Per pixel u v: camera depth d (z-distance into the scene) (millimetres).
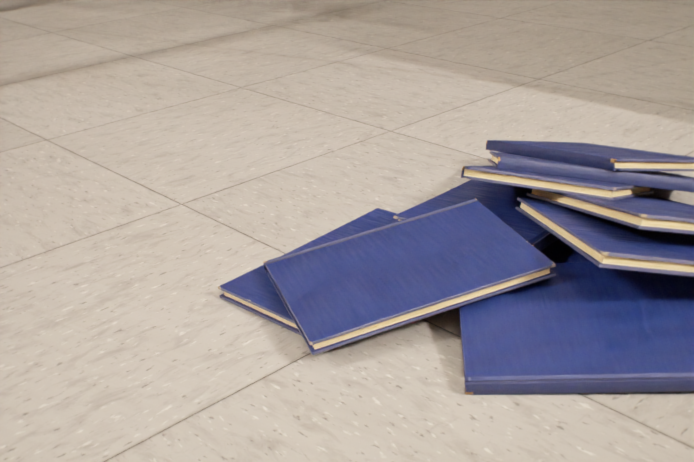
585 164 790
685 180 760
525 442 533
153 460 532
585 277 654
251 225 839
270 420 563
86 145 1073
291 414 568
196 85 1303
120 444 547
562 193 724
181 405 581
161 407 580
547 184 726
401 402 574
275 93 1247
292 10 1798
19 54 1536
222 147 1046
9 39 1653
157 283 739
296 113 1157
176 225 846
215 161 1003
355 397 581
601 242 609
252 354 634
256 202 889
